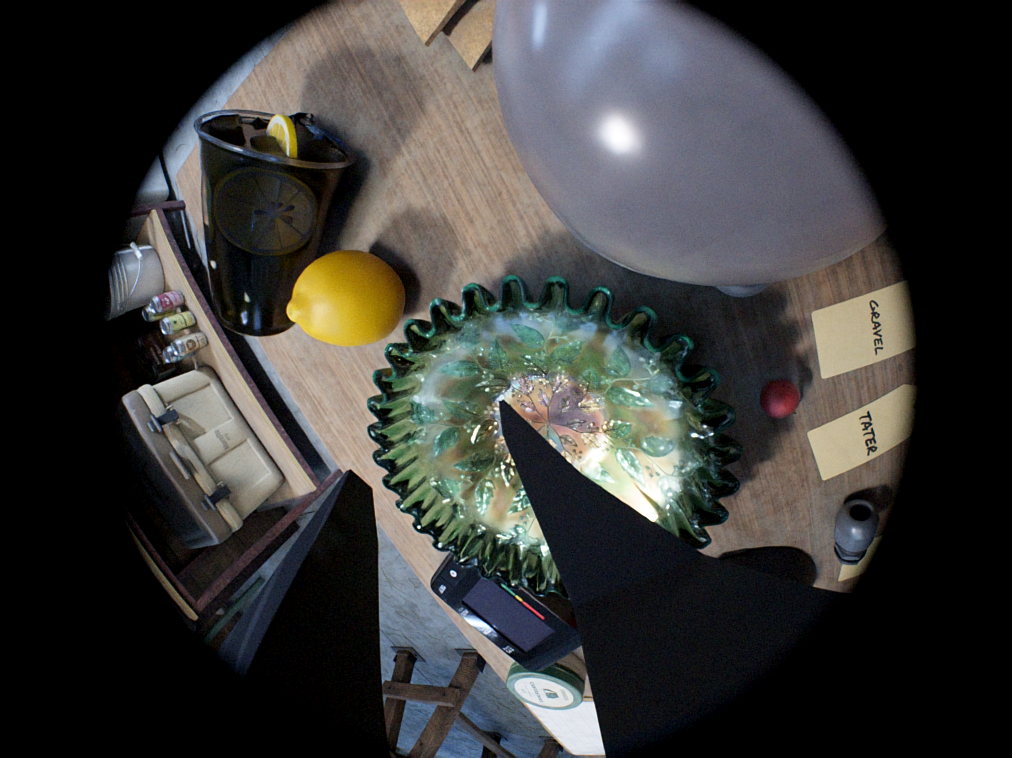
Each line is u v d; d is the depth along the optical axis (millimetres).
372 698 70
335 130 228
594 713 402
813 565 245
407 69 202
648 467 223
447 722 1562
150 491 1166
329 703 60
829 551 241
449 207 228
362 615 78
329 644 67
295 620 62
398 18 190
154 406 1059
